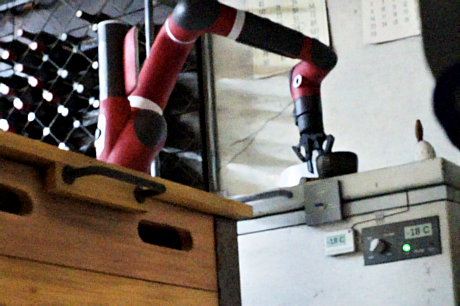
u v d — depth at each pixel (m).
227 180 4.026
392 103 3.748
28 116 4.329
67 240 1.502
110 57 3.003
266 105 4.001
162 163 3.830
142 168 2.917
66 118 4.305
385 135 3.740
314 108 3.331
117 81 2.988
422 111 3.687
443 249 2.845
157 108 3.213
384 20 3.814
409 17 3.769
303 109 3.333
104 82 2.994
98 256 1.554
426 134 3.665
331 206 3.007
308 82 3.349
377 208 2.962
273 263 3.091
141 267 1.637
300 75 3.345
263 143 3.978
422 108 3.689
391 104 3.750
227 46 4.133
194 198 1.739
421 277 2.861
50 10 4.556
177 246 1.922
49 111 4.218
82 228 1.535
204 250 1.794
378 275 2.924
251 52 4.075
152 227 1.814
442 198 2.874
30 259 1.430
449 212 2.863
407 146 3.692
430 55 0.541
